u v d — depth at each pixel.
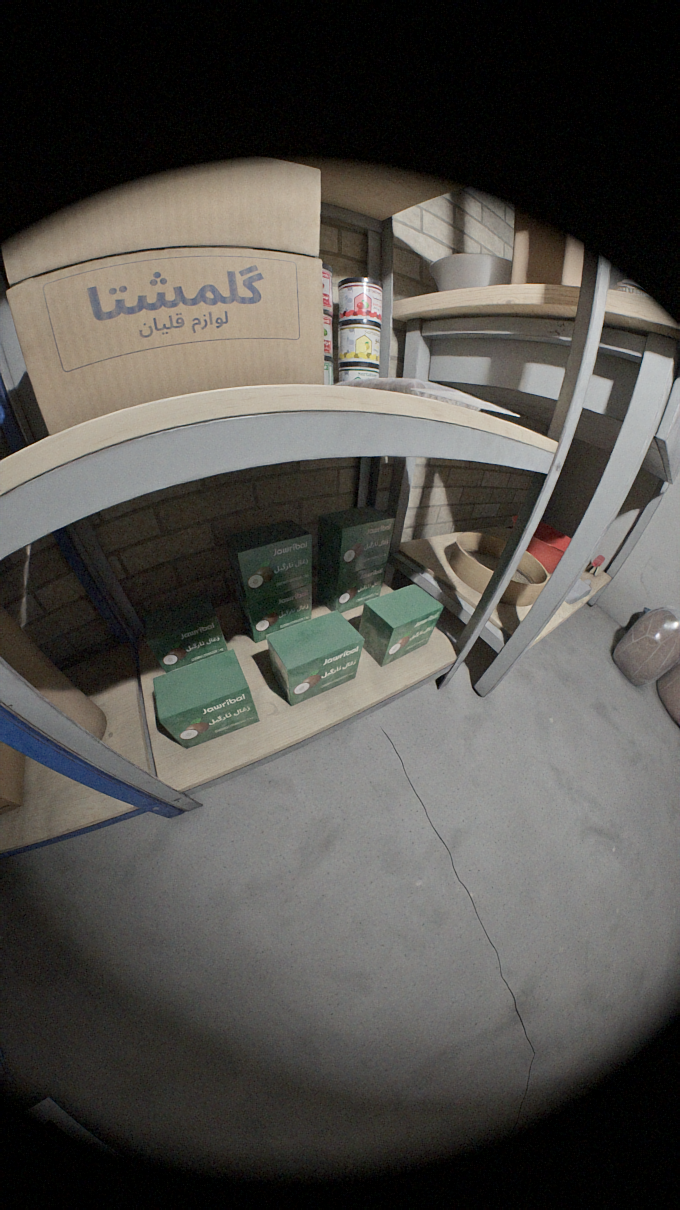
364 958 0.308
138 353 0.105
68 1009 0.202
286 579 0.498
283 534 0.449
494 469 0.702
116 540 0.459
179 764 0.426
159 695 0.382
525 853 0.374
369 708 0.495
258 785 0.516
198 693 0.382
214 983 0.285
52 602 0.469
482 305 0.149
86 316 0.067
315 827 0.461
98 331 0.079
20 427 0.205
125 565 0.506
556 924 0.270
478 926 0.311
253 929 0.350
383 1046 0.197
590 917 0.251
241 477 0.482
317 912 0.366
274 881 0.403
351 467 0.554
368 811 0.472
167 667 0.524
